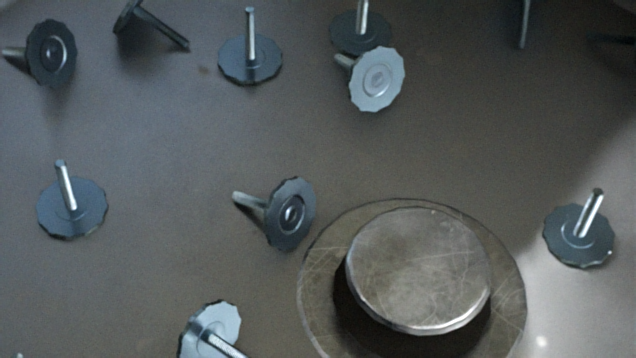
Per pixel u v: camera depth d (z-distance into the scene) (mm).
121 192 531
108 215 523
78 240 515
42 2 604
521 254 515
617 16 607
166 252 512
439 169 543
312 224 523
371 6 606
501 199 533
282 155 546
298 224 510
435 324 461
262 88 571
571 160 548
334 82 574
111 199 529
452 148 550
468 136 555
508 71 581
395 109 564
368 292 469
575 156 549
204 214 525
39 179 535
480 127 559
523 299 499
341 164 543
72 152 544
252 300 498
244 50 581
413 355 483
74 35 590
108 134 551
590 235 518
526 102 569
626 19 606
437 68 581
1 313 492
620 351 487
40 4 603
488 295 474
